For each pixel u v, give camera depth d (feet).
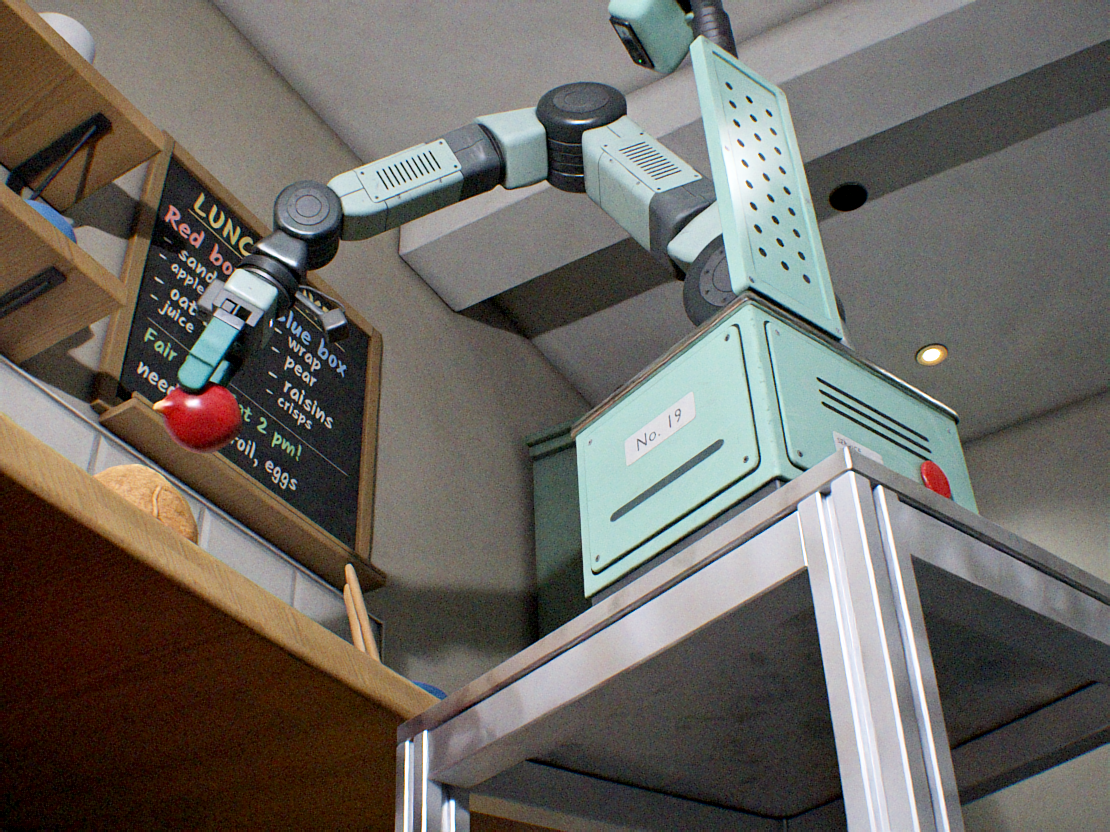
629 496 3.092
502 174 4.540
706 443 2.926
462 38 7.953
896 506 2.190
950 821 1.825
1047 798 9.611
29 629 2.903
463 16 7.818
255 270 4.089
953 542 2.277
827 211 9.296
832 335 3.183
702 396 3.002
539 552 8.888
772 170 3.466
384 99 8.314
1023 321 10.372
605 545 3.098
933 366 10.806
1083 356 10.779
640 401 3.199
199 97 7.148
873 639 1.971
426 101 8.346
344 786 3.741
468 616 7.938
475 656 7.843
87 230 5.897
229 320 3.921
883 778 1.850
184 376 3.826
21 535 2.568
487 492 8.748
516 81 8.249
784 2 7.813
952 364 10.795
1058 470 11.077
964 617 2.350
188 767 3.605
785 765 3.244
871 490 2.204
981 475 11.470
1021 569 2.408
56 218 4.885
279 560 6.386
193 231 6.617
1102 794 9.388
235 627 2.909
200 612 2.848
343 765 3.604
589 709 2.589
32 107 5.224
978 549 2.329
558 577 8.686
